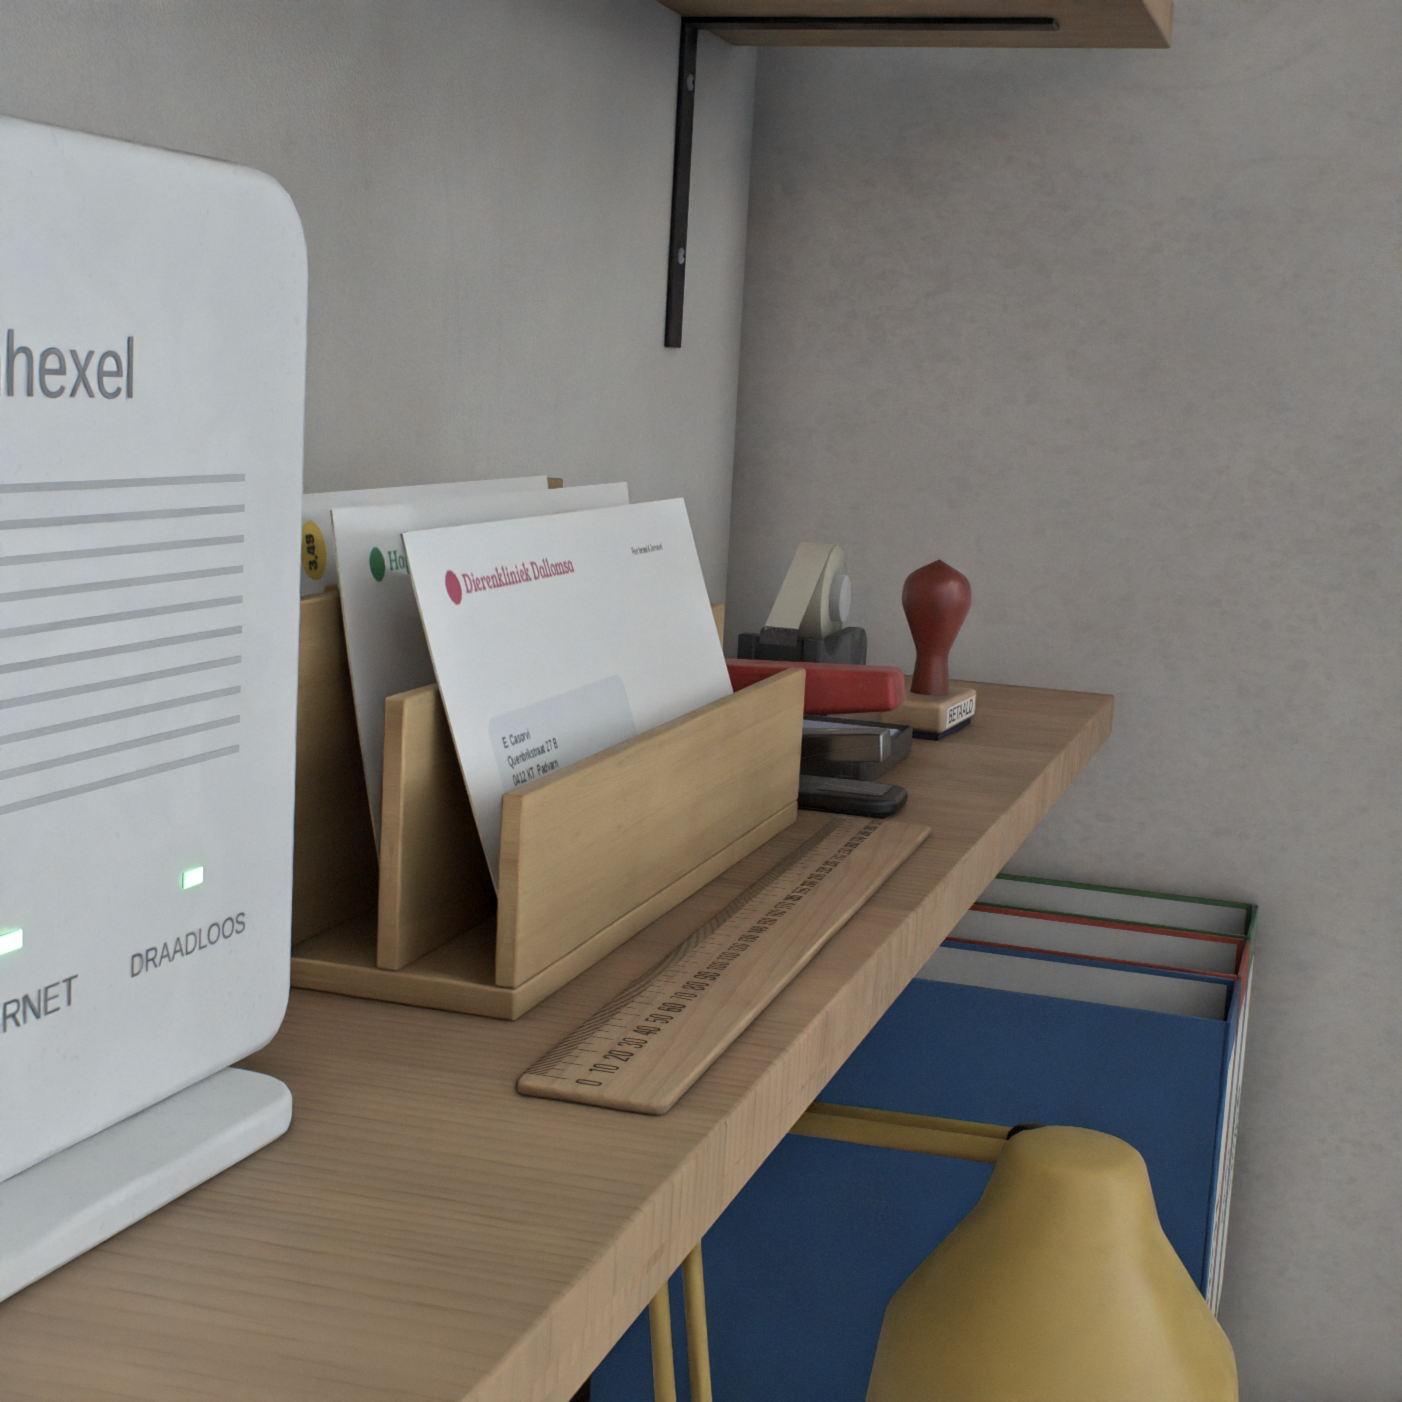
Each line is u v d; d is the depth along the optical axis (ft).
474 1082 1.504
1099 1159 2.234
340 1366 1.072
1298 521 3.655
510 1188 1.315
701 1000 1.697
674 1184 1.351
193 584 1.316
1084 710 3.438
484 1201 1.292
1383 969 3.709
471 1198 1.296
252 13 2.161
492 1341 1.109
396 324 2.545
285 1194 1.287
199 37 2.071
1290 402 3.634
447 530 1.761
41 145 1.139
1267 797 3.731
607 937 1.839
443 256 2.652
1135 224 3.674
